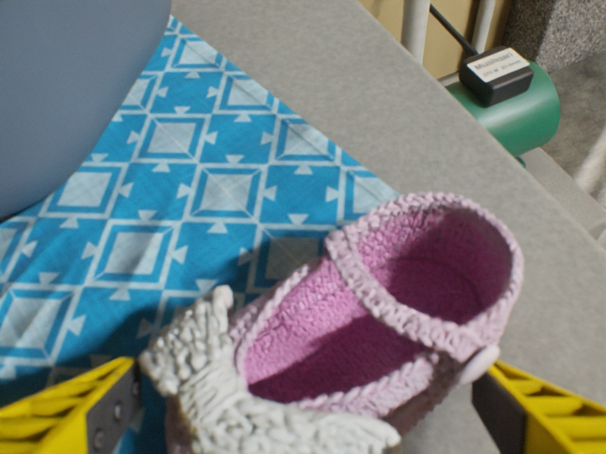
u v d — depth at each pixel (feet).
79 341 0.542
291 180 0.649
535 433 0.317
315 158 0.667
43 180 0.561
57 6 0.502
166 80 0.779
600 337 0.509
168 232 0.615
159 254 0.598
